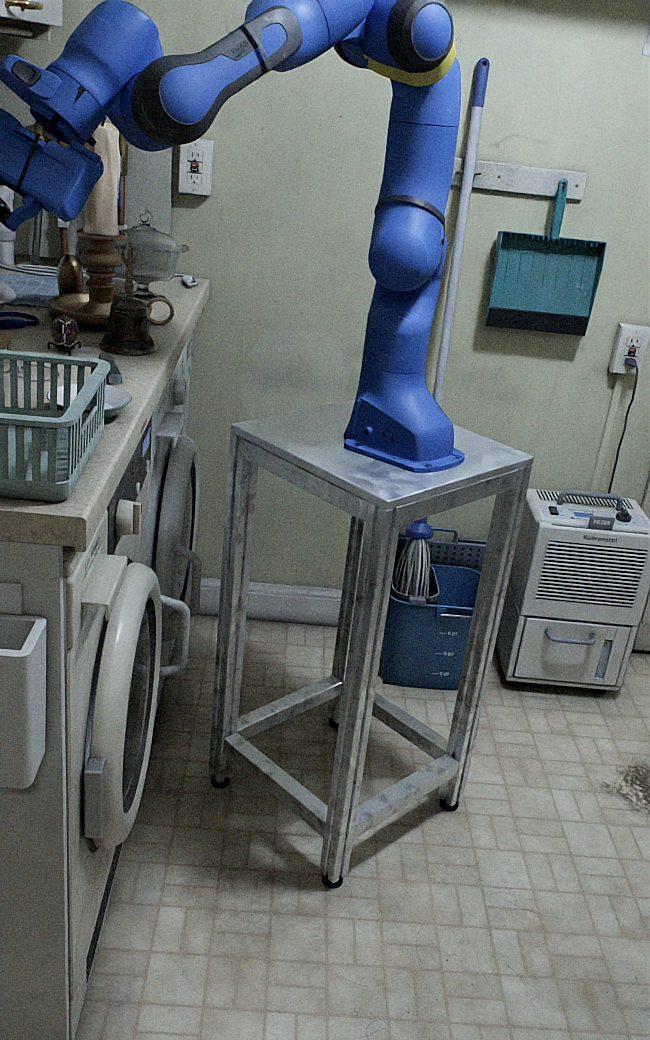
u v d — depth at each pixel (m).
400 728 2.109
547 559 2.321
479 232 2.262
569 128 2.168
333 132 2.165
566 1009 1.645
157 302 2.025
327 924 1.754
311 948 1.702
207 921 1.731
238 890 1.804
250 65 1.217
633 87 2.134
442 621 2.371
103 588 1.224
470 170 2.154
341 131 2.165
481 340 2.372
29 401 1.283
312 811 1.817
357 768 1.722
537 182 2.201
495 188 2.205
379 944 1.726
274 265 2.288
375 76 2.118
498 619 1.876
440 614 2.352
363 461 1.625
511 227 2.258
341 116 2.151
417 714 2.366
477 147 2.183
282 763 2.146
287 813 2.004
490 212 2.243
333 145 2.177
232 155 2.183
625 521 2.343
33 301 1.917
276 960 1.672
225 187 2.212
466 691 1.947
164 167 2.178
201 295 2.137
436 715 2.371
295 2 1.268
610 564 2.326
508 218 2.249
